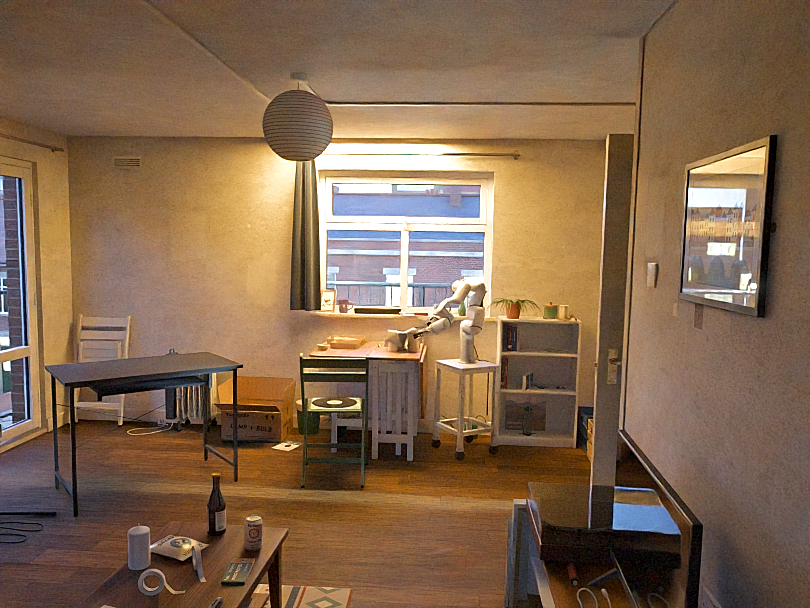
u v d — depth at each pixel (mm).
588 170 5022
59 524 3468
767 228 1479
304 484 4079
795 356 1362
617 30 2492
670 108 2191
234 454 4104
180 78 3353
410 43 2700
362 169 5172
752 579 1526
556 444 4980
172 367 3915
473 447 4929
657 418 2244
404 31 2550
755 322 1543
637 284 2524
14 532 3364
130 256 5352
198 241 5298
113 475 4203
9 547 3200
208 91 3631
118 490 3953
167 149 5244
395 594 2835
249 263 5285
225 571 2203
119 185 5302
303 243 5203
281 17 2417
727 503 1671
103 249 5363
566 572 2146
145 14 2412
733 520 1634
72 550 3181
